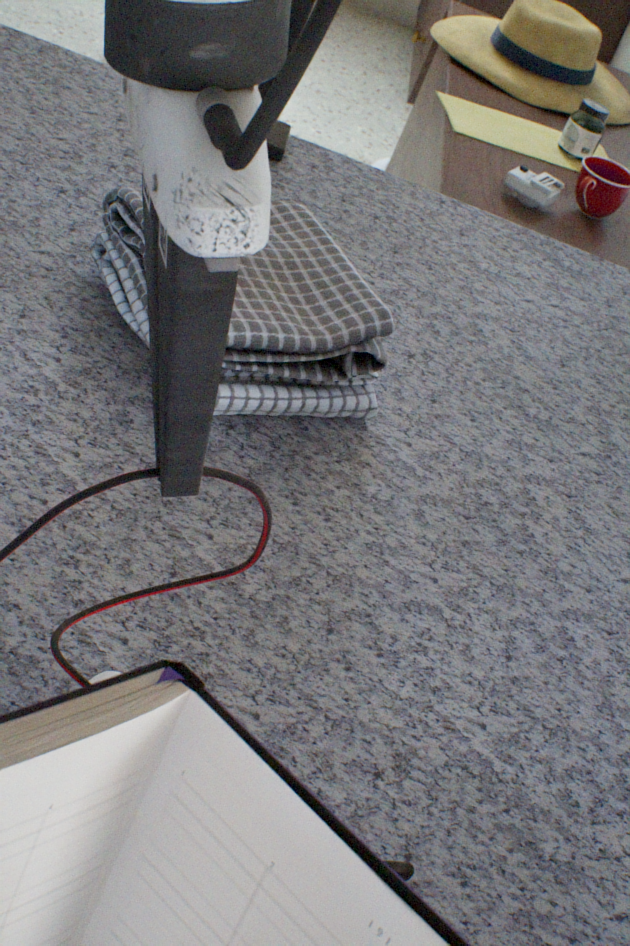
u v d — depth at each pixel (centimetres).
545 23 305.3
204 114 56.5
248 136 53.3
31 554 94.2
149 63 58.0
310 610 99.3
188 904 53.3
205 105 56.6
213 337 63.0
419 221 148.4
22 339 110.9
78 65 149.0
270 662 94.3
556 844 90.8
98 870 54.4
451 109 282.9
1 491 97.6
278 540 103.7
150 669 51.4
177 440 66.9
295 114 397.1
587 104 282.0
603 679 104.4
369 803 88.2
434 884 85.1
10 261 118.2
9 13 385.3
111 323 116.5
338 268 117.9
